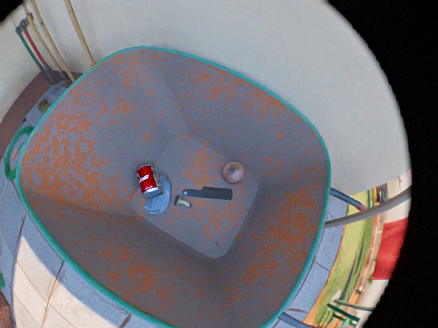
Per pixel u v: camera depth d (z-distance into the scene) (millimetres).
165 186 504
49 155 331
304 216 280
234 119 432
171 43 369
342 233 736
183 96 462
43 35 360
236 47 282
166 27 306
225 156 538
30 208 236
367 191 825
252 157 489
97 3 201
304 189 320
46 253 736
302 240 249
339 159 318
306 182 323
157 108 500
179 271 345
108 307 663
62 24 297
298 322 196
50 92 823
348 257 646
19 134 1006
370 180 202
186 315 218
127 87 430
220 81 366
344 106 176
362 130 156
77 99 348
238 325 198
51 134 325
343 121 212
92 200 408
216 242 462
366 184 232
